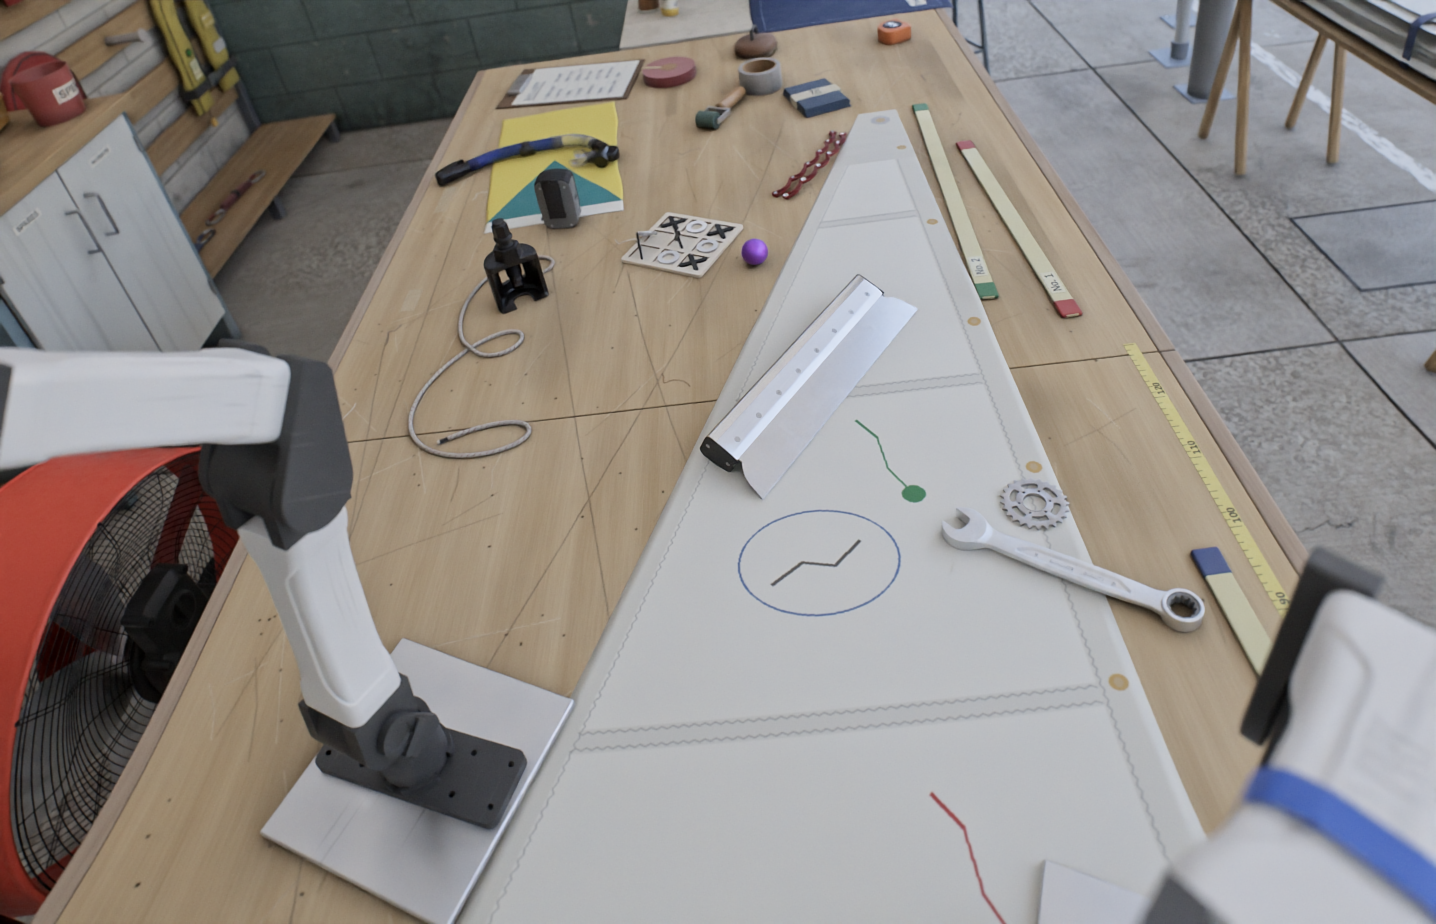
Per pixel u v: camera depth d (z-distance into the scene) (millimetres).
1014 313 1273
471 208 1767
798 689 866
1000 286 1327
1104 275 1313
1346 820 282
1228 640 837
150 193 2572
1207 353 2255
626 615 962
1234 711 783
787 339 1296
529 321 1428
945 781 774
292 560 649
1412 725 318
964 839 733
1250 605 862
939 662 867
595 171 1818
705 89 2078
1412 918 266
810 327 1236
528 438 1208
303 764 871
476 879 758
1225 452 1020
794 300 1371
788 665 888
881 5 2354
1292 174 2842
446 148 2019
